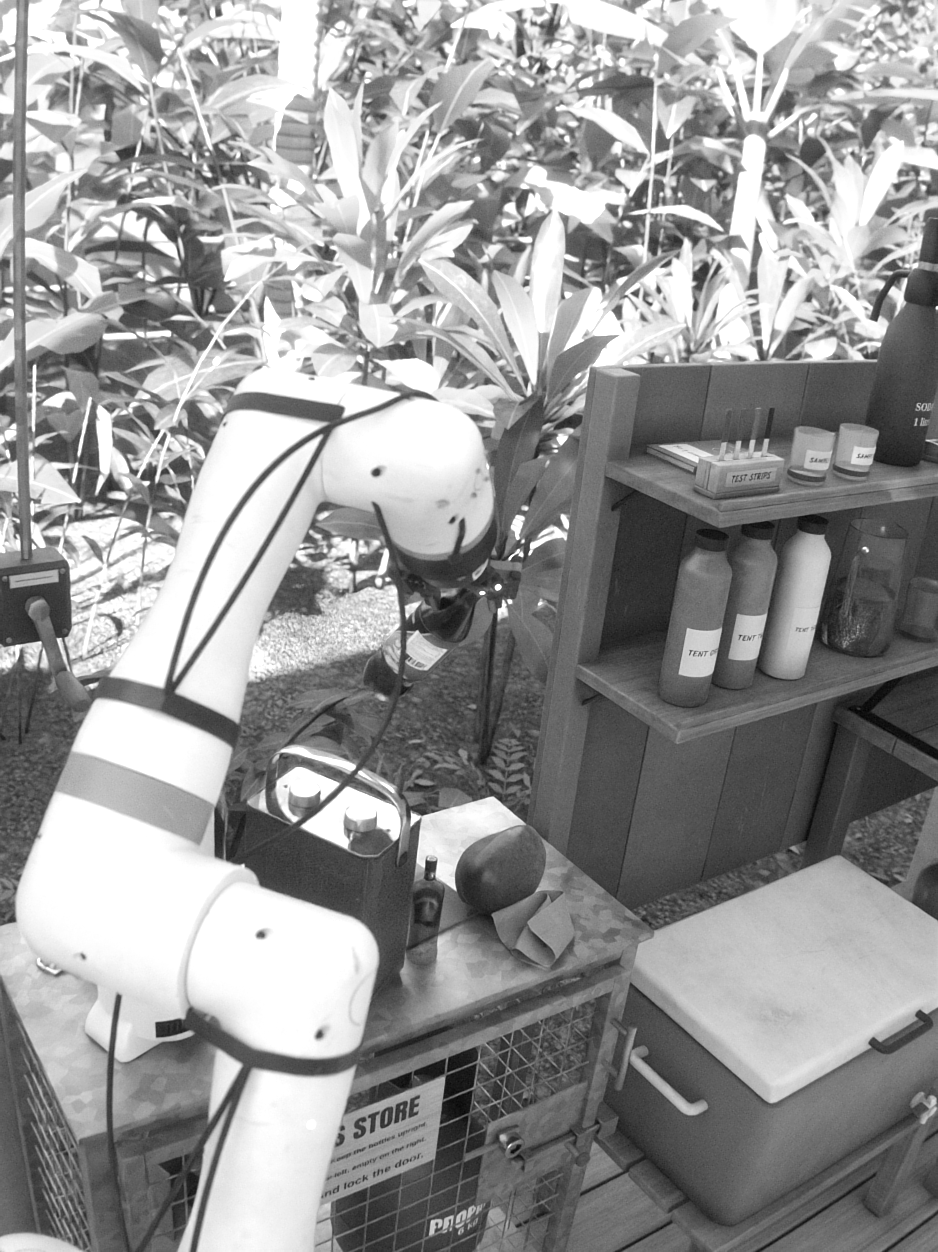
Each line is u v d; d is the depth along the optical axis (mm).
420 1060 1409
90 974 865
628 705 1665
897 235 5628
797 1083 1635
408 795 3442
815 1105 1712
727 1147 1711
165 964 829
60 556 1374
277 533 978
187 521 984
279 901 862
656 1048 1821
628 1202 2175
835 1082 1716
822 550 1686
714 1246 1728
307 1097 823
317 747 3205
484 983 1468
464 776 3710
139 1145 1229
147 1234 854
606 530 1675
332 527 3387
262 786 3150
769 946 1893
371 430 969
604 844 2033
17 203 1193
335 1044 828
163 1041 1318
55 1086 1233
